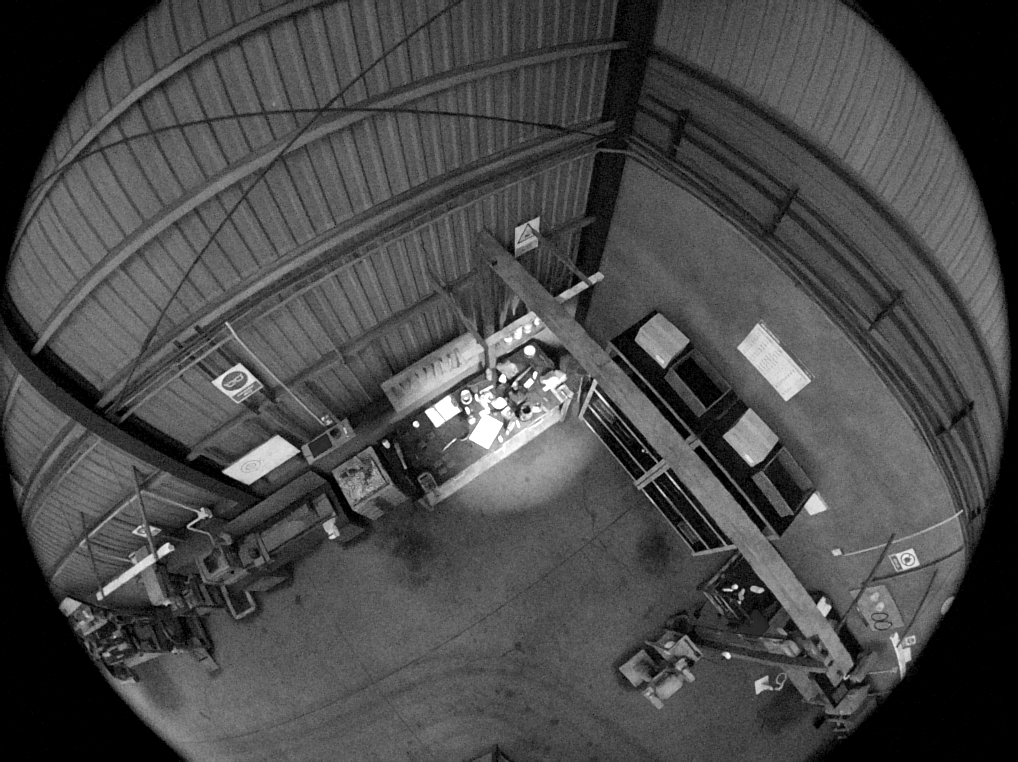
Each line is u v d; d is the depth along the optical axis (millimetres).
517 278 2652
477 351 2748
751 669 3516
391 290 2966
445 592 4161
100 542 2431
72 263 1183
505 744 3293
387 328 3099
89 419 1576
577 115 2656
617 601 4079
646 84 2469
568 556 4342
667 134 2619
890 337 1836
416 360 3921
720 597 3612
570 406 5198
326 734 3229
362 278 2695
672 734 3223
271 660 3639
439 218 2500
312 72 1463
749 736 3017
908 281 1571
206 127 1315
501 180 2569
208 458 2911
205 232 1692
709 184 2461
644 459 4332
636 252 3595
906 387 1796
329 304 2658
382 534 4459
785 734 2883
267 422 3124
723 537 3523
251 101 1375
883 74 997
